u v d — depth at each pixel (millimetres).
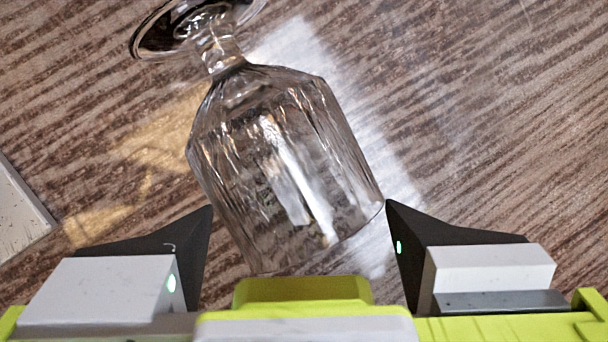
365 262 260
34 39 232
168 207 245
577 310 132
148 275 128
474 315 126
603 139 273
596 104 271
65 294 121
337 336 94
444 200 263
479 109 262
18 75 232
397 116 257
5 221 225
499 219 268
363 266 260
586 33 268
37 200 233
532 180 269
